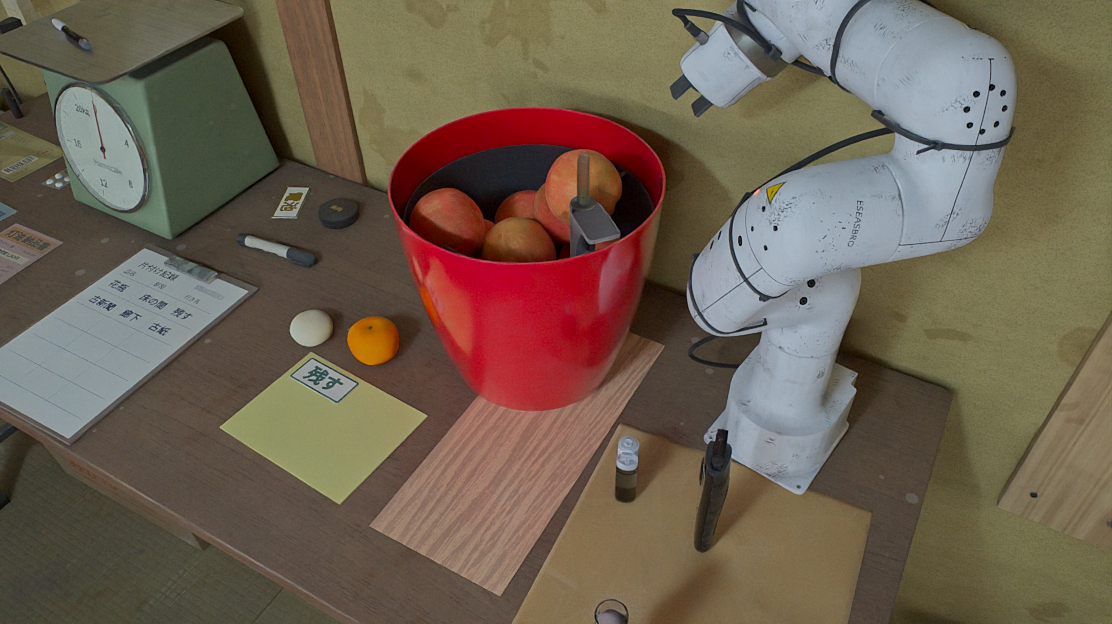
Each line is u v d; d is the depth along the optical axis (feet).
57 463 6.032
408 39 3.740
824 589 2.734
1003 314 3.104
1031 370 3.191
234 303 3.766
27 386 3.399
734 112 3.145
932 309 3.244
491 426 3.245
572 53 3.346
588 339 2.928
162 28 3.839
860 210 1.859
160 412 3.312
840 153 3.031
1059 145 2.639
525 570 2.793
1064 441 3.228
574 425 3.246
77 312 3.726
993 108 1.773
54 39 3.761
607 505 2.979
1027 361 3.175
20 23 5.111
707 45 2.498
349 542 2.876
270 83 4.422
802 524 2.916
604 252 2.630
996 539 3.829
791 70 2.930
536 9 3.303
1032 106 2.608
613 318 2.931
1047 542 3.686
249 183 4.417
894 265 3.207
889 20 1.930
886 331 3.417
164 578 5.355
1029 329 3.088
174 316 3.702
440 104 3.890
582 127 3.281
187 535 5.399
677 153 3.391
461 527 2.913
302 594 2.770
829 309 2.573
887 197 1.871
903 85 1.834
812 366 2.753
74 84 3.851
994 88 1.753
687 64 2.541
